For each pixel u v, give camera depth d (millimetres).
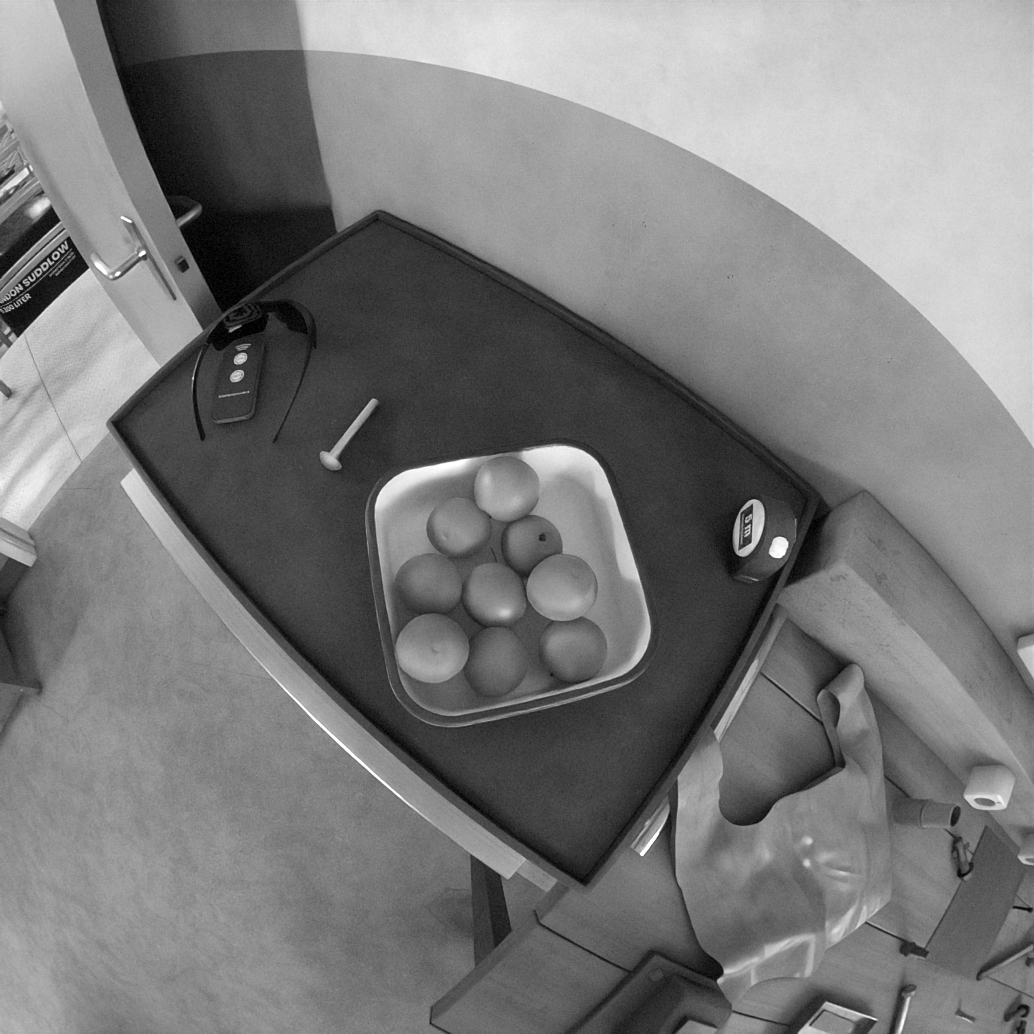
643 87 252
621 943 339
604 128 302
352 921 972
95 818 965
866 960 295
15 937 606
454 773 332
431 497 398
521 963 328
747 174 260
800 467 435
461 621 367
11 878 742
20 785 932
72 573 1260
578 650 317
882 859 352
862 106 158
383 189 524
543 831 318
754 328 362
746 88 205
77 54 157
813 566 403
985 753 320
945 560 352
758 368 390
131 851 949
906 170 169
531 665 358
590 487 394
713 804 387
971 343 213
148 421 429
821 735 425
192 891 937
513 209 434
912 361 267
